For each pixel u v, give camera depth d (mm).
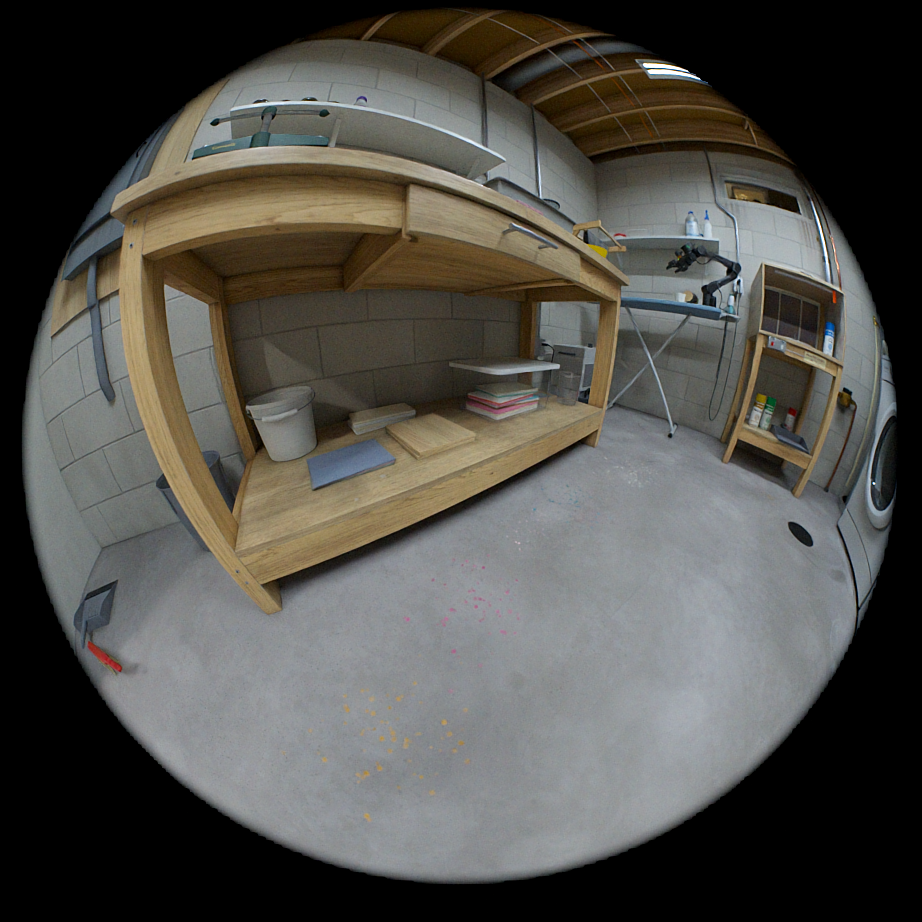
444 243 390
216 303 442
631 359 1724
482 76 406
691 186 696
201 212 124
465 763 184
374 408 936
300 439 634
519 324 1334
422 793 131
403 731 232
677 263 905
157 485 384
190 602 337
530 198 503
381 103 386
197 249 241
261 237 323
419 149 561
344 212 250
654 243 1121
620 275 737
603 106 508
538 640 389
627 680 273
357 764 163
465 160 651
